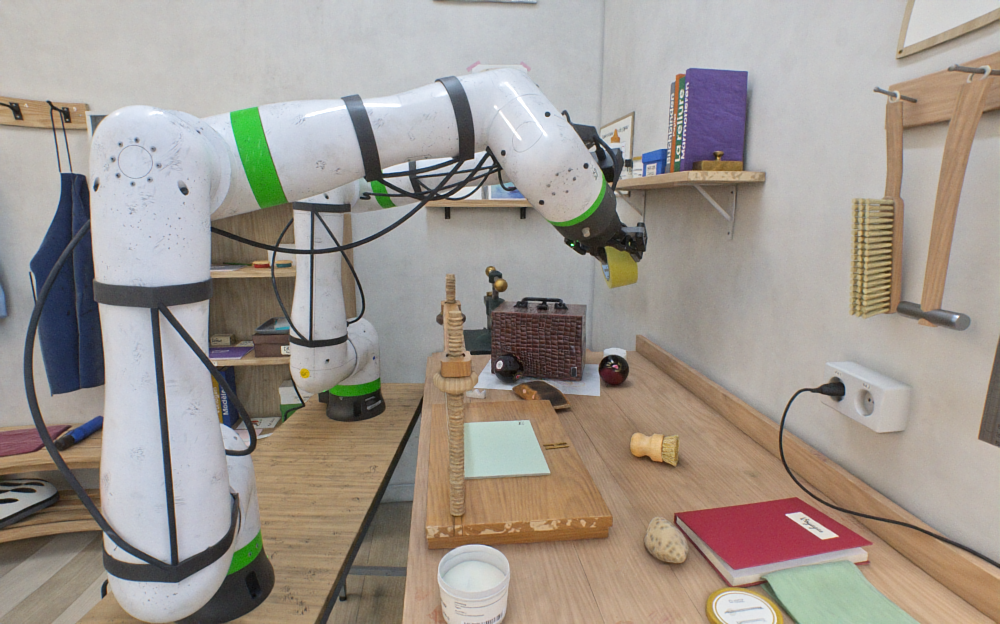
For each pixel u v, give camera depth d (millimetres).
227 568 570
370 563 2006
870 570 684
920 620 609
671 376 1473
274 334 1945
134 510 485
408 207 2179
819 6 894
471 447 949
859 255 746
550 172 646
